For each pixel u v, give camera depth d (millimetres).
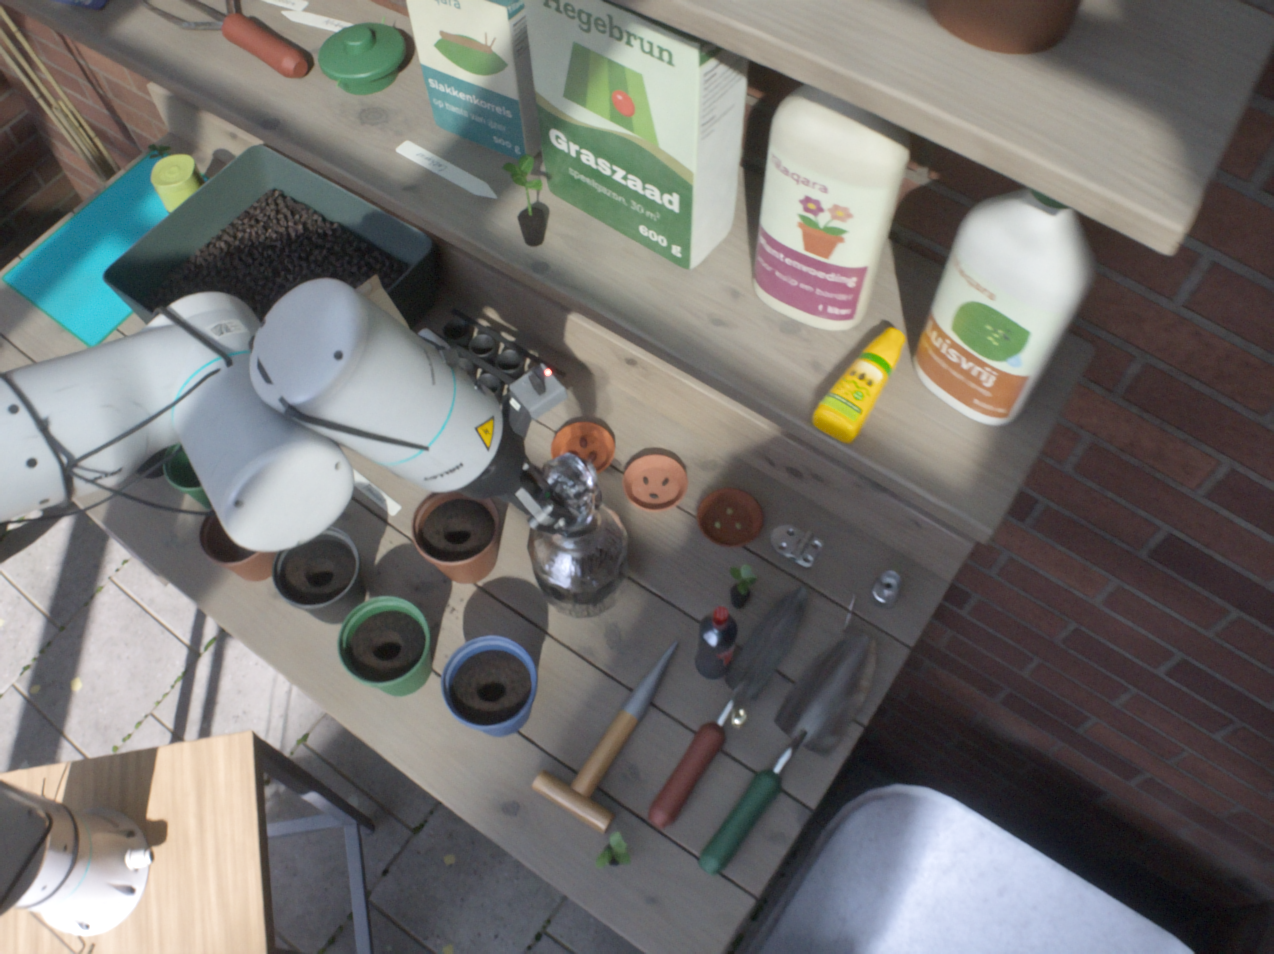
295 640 1155
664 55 664
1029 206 603
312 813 1875
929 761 1725
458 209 876
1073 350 798
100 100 1734
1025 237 613
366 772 1914
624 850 966
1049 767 1454
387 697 1121
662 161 749
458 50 823
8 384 665
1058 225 601
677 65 663
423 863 1830
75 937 1159
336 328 655
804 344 801
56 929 1163
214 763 1271
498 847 1846
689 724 1105
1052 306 631
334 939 1762
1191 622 993
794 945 1325
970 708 1466
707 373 790
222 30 981
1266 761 1091
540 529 882
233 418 693
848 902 1371
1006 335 671
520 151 891
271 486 680
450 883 1813
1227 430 780
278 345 671
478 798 1066
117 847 1163
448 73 854
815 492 1217
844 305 772
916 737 1677
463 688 1053
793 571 1194
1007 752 1504
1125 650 1106
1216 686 1046
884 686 1123
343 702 1118
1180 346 749
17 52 1475
